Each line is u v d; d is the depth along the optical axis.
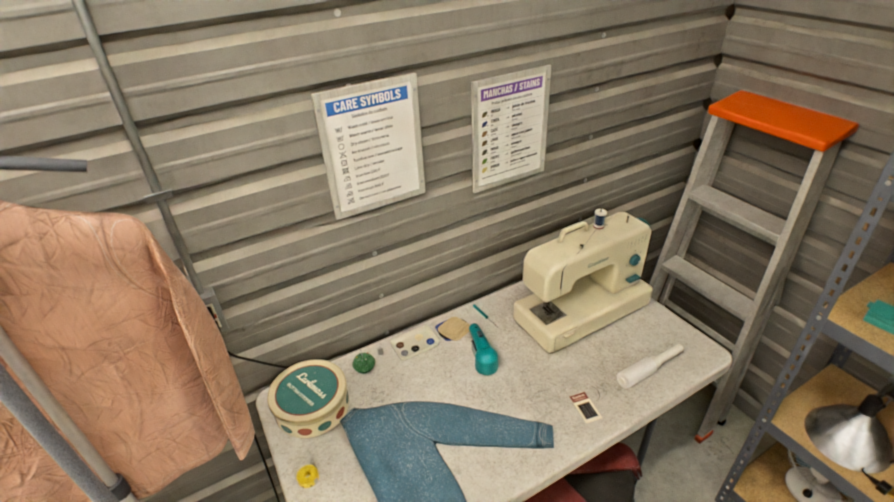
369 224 1.288
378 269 1.376
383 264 1.376
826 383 1.558
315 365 1.319
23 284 0.679
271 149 1.066
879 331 1.169
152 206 1.019
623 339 1.438
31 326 0.710
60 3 0.778
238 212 1.098
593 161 1.594
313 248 1.240
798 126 1.399
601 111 1.504
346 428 1.218
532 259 1.332
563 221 1.671
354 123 1.125
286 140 1.071
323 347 1.416
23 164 0.597
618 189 1.732
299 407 1.210
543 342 1.397
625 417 1.224
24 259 0.664
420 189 1.302
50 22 0.784
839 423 1.354
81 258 0.701
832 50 1.366
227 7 0.898
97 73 0.848
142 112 0.911
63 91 0.836
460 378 1.351
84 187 0.921
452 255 1.491
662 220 2.006
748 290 1.865
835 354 1.602
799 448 1.398
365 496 1.092
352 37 1.035
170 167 0.980
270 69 0.985
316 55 1.016
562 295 1.491
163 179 0.986
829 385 1.551
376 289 1.406
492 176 1.408
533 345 1.437
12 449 0.776
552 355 1.402
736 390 1.905
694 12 1.513
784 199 1.621
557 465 1.130
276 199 1.128
